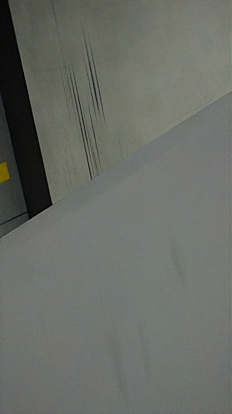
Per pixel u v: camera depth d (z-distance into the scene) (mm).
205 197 71
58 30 1967
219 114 79
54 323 71
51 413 64
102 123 1980
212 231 67
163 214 73
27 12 2009
